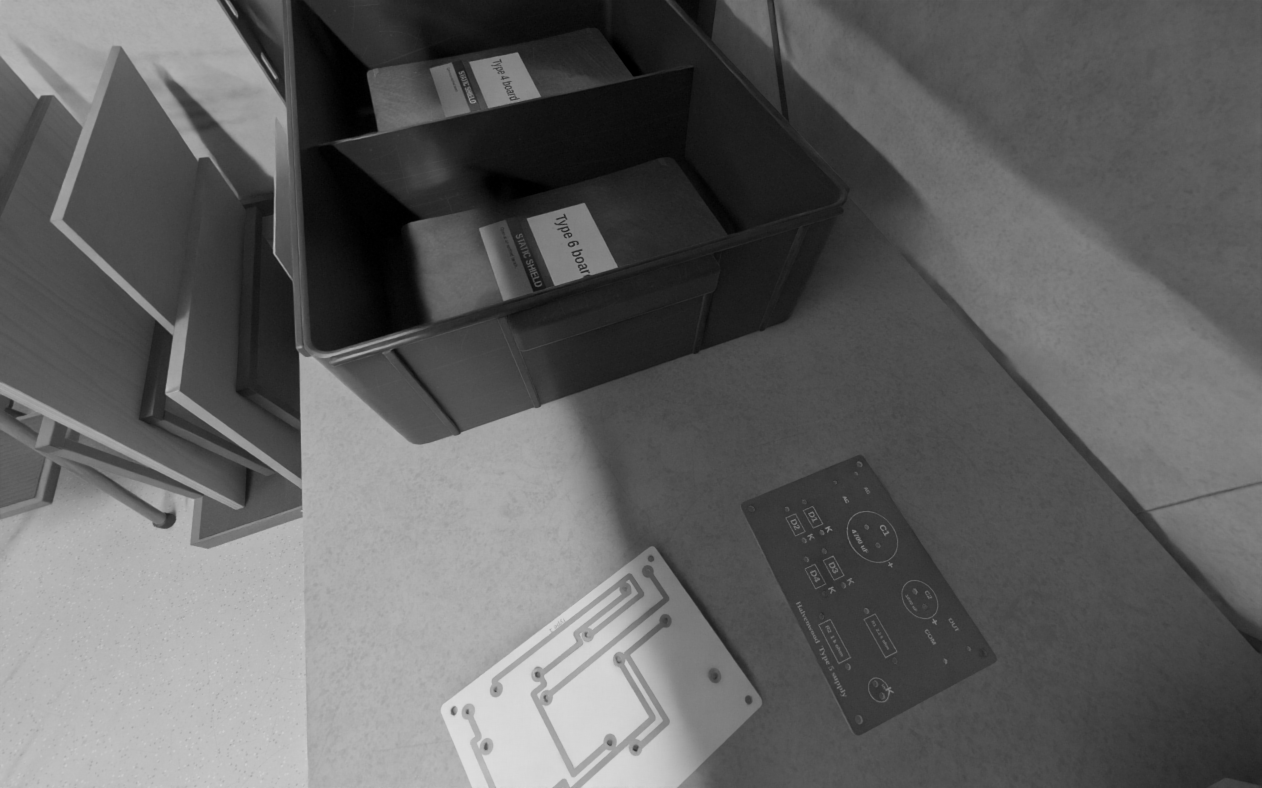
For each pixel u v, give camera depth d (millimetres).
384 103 369
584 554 241
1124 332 251
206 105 907
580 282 203
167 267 746
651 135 360
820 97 408
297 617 973
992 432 276
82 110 850
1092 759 200
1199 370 227
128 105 743
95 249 601
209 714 891
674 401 285
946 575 236
